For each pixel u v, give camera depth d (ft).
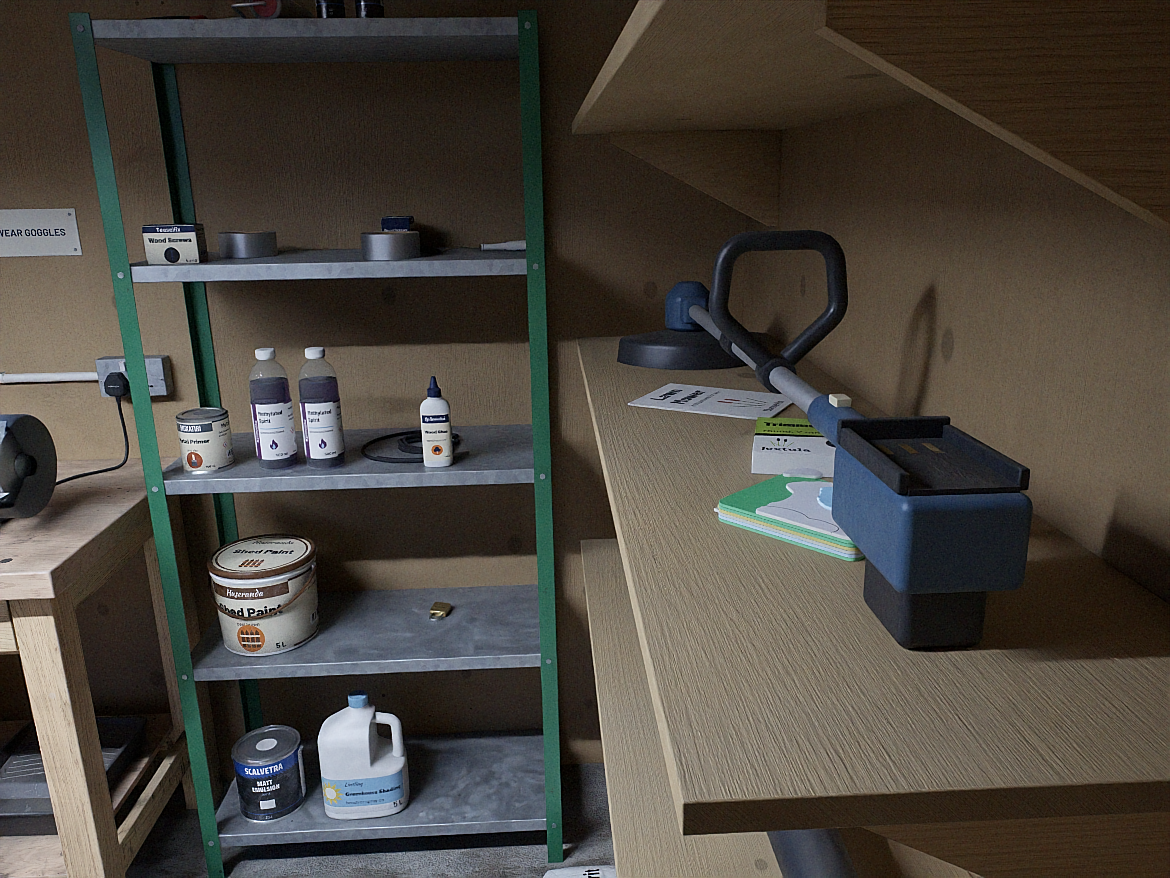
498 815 6.797
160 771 6.801
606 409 4.212
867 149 4.210
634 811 3.735
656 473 3.287
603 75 2.861
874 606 2.167
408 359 6.924
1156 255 2.254
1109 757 1.657
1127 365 2.378
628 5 6.317
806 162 5.178
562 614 7.589
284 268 5.545
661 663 2.000
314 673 6.317
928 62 1.402
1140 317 2.321
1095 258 2.502
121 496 6.145
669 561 2.531
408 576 7.420
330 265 5.554
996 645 2.053
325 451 5.977
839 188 4.620
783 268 5.742
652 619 2.200
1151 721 1.763
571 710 7.847
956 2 1.380
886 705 1.829
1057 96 1.426
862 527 2.108
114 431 6.959
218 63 6.283
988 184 3.085
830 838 3.060
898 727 1.755
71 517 5.771
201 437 5.916
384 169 6.533
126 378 6.704
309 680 7.635
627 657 4.933
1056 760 1.651
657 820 3.680
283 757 6.693
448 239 6.692
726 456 3.473
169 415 6.947
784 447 3.276
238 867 6.863
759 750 1.692
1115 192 1.473
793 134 5.426
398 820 6.764
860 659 2.003
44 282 6.628
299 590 6.424
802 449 3.249
